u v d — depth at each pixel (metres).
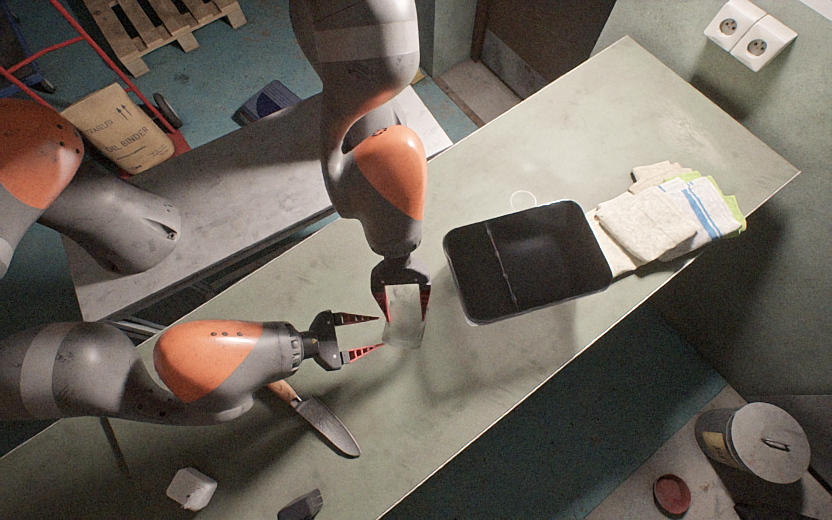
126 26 2.541
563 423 1.675
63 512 0.772
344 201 0.571
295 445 0.796
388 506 0.756
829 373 1.282
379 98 0.494
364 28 0.436
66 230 0.824
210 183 1.078
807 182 1.019
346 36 0.442
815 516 1.537
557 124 1.054
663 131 1.039
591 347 1.781
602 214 0.927
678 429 1.658
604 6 1.527
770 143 1.038
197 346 0.531
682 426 1.658
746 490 1.572
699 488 1.578
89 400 0.505
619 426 1.666
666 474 1.562
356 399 0.824
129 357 0.561
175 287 1.006
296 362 0.630
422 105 1.155
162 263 1.000
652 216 0.892
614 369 1.746
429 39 2.116
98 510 0.772
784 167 0.994
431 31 2.056
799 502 1.554
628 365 1.751
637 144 1.027
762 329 1.402
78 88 2.370
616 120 1.054
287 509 0.681
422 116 1.141
